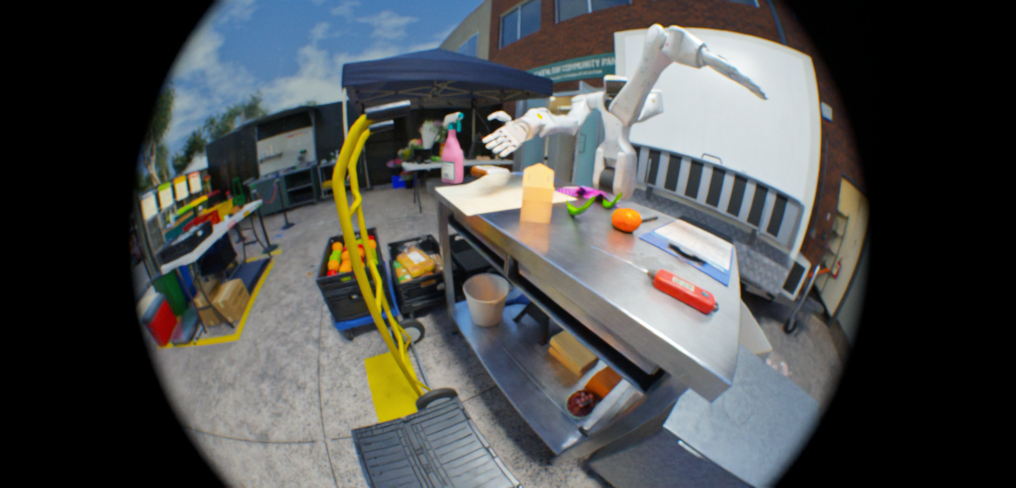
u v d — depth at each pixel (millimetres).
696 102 1014
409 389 817
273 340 785
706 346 140
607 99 872
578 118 942
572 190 754
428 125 2672
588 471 456
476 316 974
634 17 1913
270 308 1011
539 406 628
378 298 557
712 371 111
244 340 641
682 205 1410
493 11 4790
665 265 299
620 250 347
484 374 959
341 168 317
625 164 886
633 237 403
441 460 344
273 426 318
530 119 623
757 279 821
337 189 327
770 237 703
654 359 175
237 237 1961
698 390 120
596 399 630
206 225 500
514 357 845
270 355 679
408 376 620
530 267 351
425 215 3044
